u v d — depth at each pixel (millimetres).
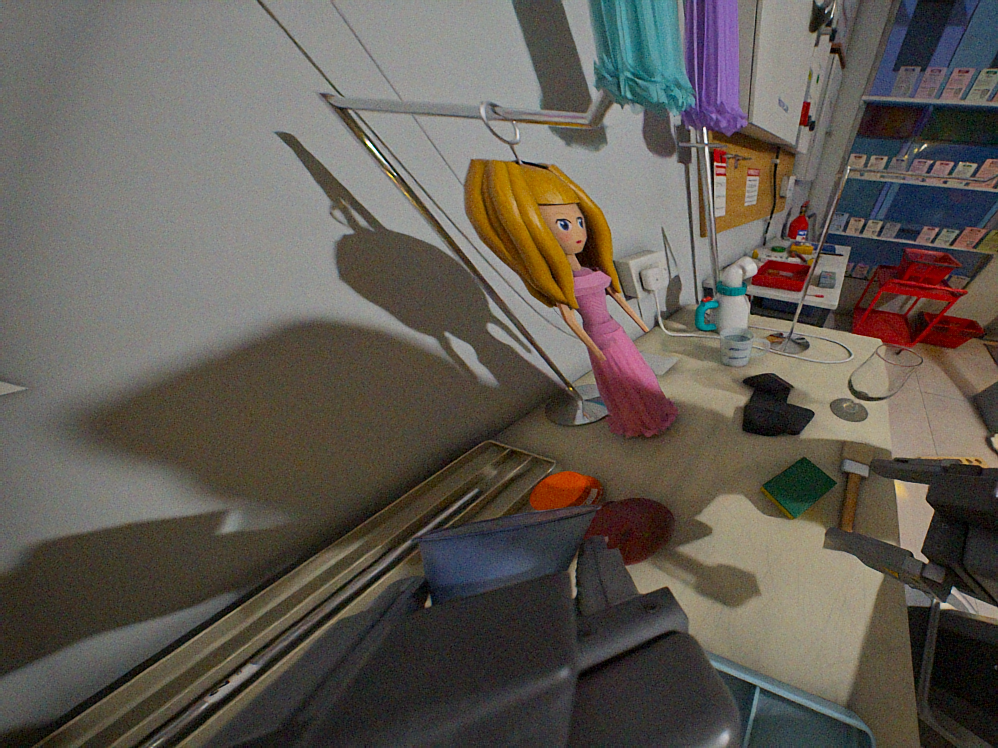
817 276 921
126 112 128
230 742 51
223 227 157
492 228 141
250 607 208
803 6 505
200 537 189
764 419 414
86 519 153
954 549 149
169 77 133
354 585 224
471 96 228
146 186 137
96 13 117
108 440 150
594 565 115
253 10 144
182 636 197
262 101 154
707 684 57
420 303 248
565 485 273
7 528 137
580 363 464
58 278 128
